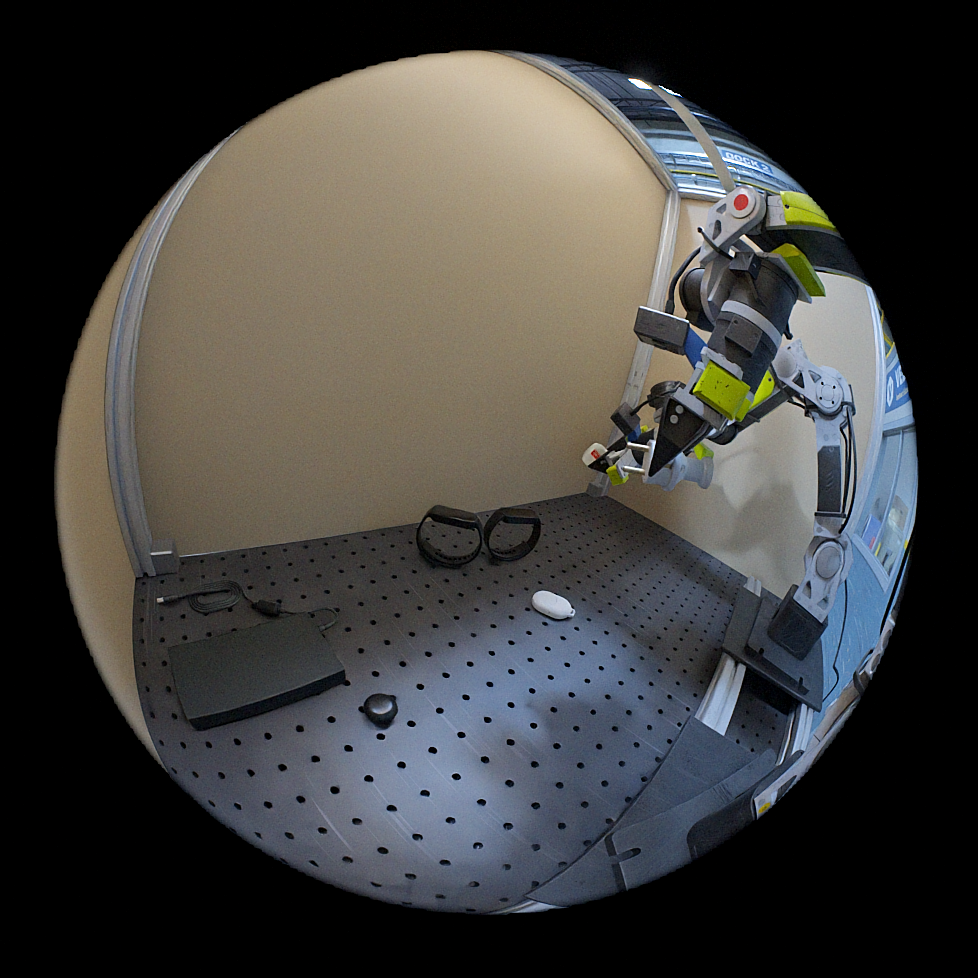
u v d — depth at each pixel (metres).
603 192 0.398
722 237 0.166
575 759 0.186
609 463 0.555
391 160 0.214
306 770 0.131
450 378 0.398
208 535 0.267
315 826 0.093
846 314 0.280
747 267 0.152
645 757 0.186
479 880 0.080
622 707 0.239
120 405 0.139
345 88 0.106
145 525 0.200
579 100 0.253
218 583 0.242
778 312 0.153
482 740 0.194
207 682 0.140
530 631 0.319
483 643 0.291
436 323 0.351
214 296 0.186
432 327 0.350
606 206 0.418
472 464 0.486
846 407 0.209
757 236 0.139
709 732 0.172
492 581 0.384
